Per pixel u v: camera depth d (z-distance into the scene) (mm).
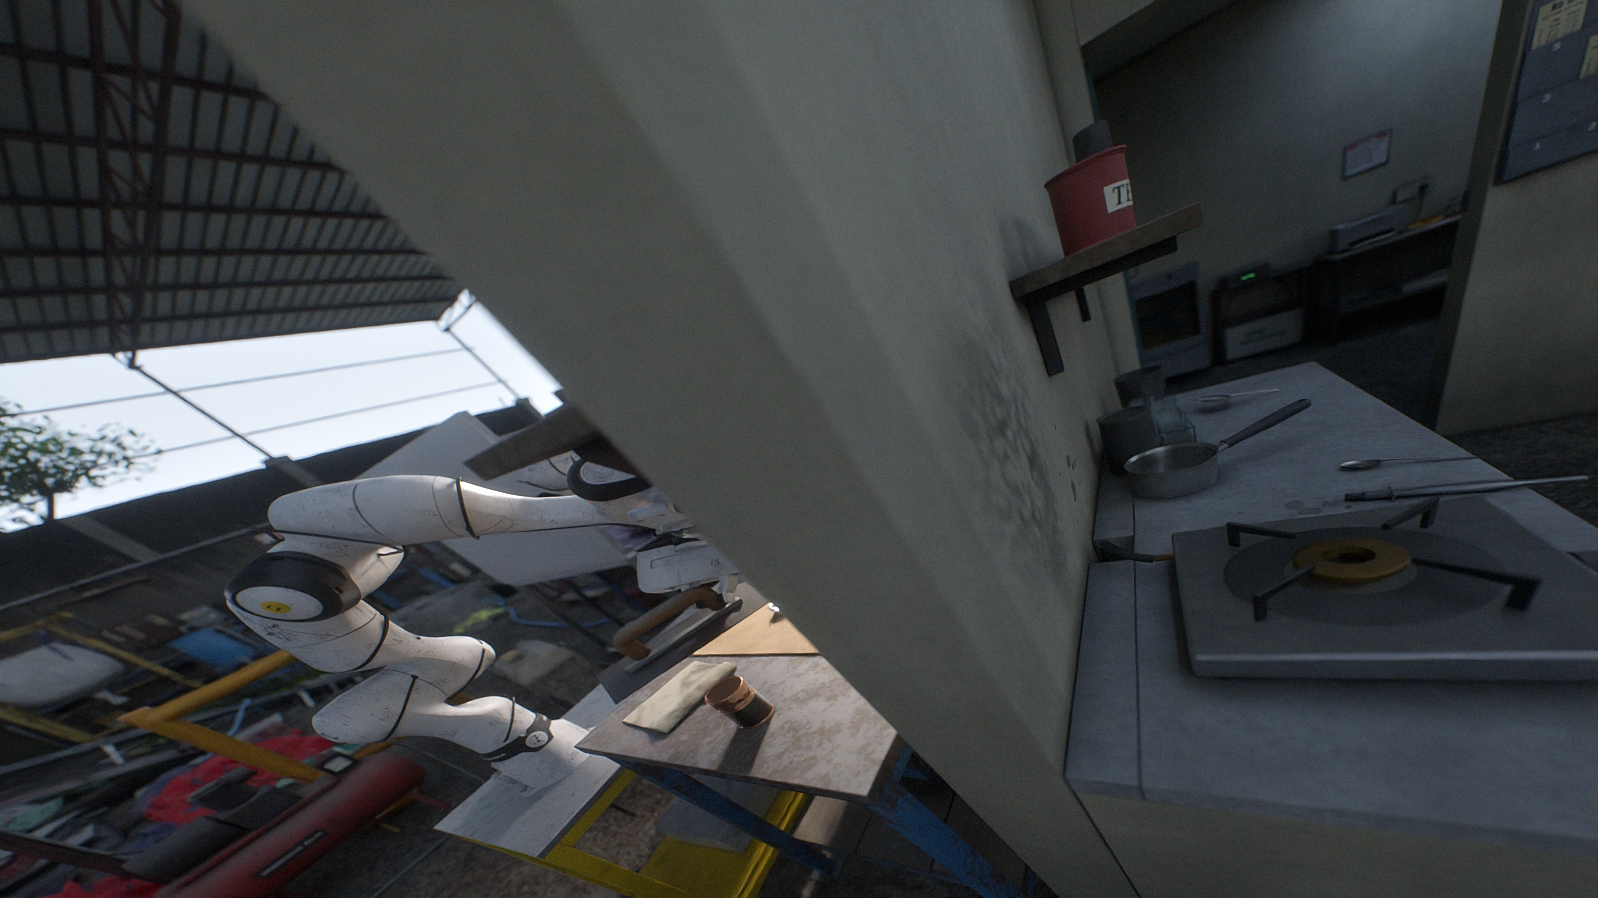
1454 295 1745
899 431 282
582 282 211
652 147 164
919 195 371
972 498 369
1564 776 328
